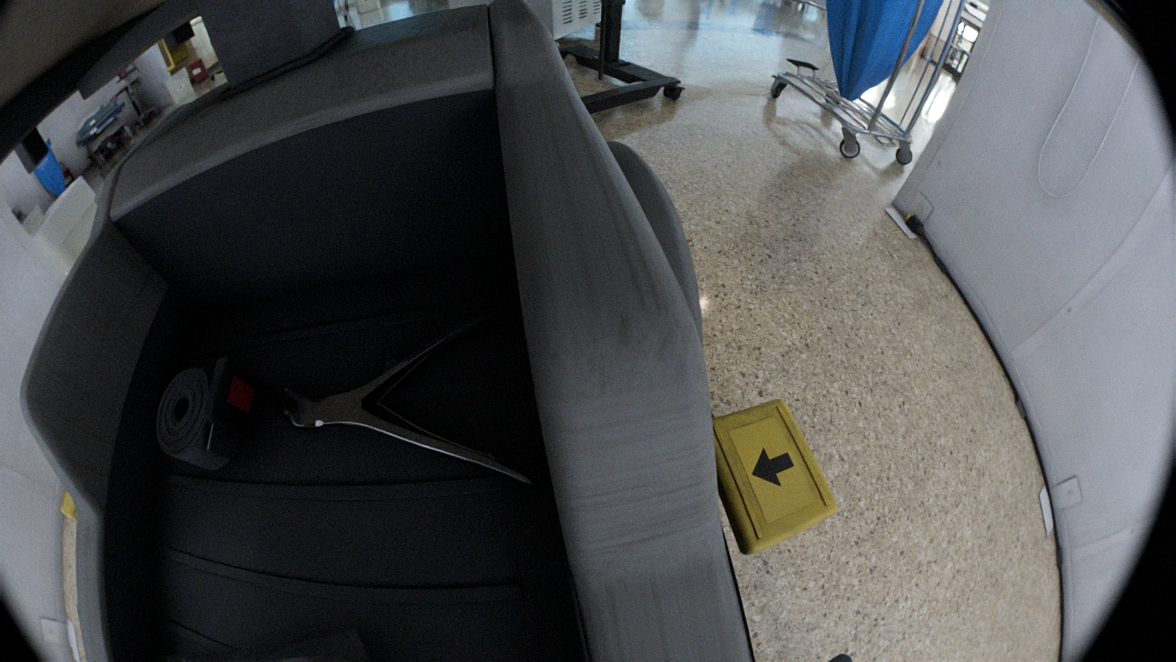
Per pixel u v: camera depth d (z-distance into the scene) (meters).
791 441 0.200
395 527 0.214
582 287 0.114
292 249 0.300
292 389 0.263
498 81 0.223
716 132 0.939
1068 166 0.202
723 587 0.140
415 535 0.212
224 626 0.135
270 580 0.171
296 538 0.199
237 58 0.203
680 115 0.997
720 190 0.764
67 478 0.089
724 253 0.644
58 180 1.234
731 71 1.334
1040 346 0.335
